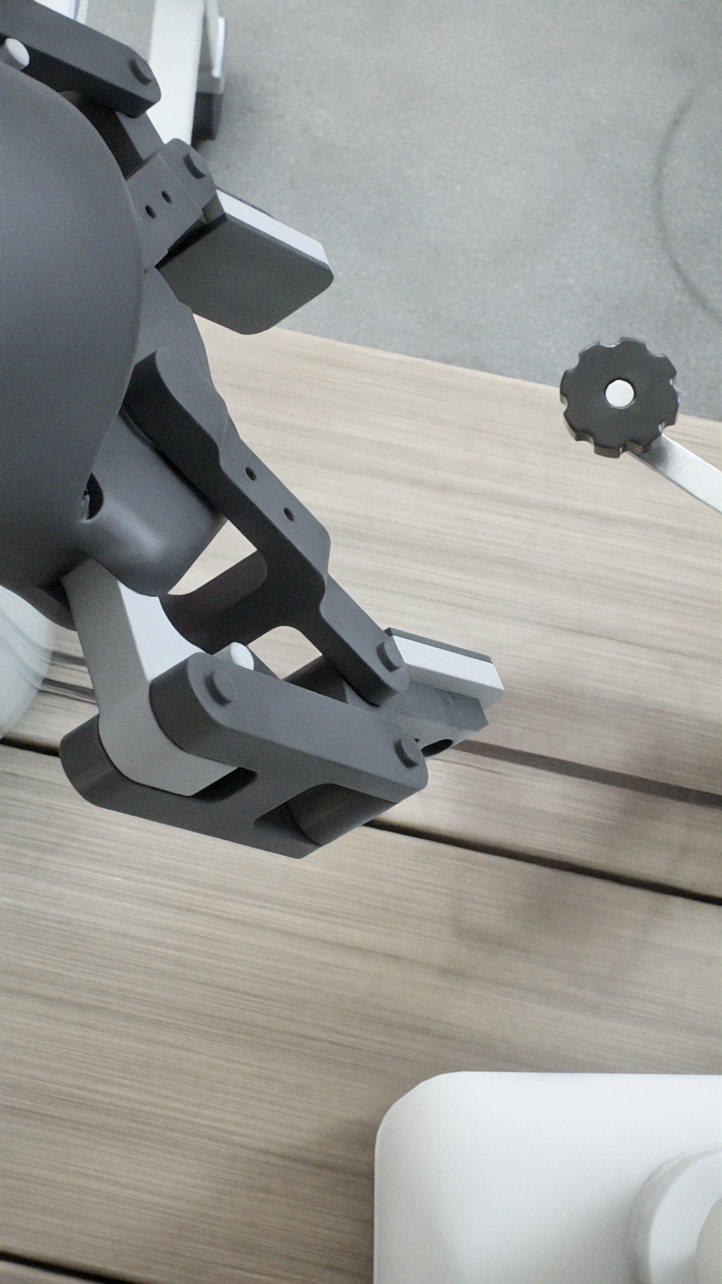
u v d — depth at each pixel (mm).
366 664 385
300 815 382
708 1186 503
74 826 761
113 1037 748
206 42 1486
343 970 751
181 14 1410
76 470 332
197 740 340
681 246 1594
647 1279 502
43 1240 736
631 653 769
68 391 324
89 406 328
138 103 426
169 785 349
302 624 381
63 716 767
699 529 777
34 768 764
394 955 752
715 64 1618
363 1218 737
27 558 342
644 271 1591
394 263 1593
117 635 348
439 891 756
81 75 411
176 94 1400
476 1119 541
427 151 1608
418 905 755
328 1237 736
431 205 1601
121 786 345
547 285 1590
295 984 751
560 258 1593
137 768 343
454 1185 535
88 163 330
